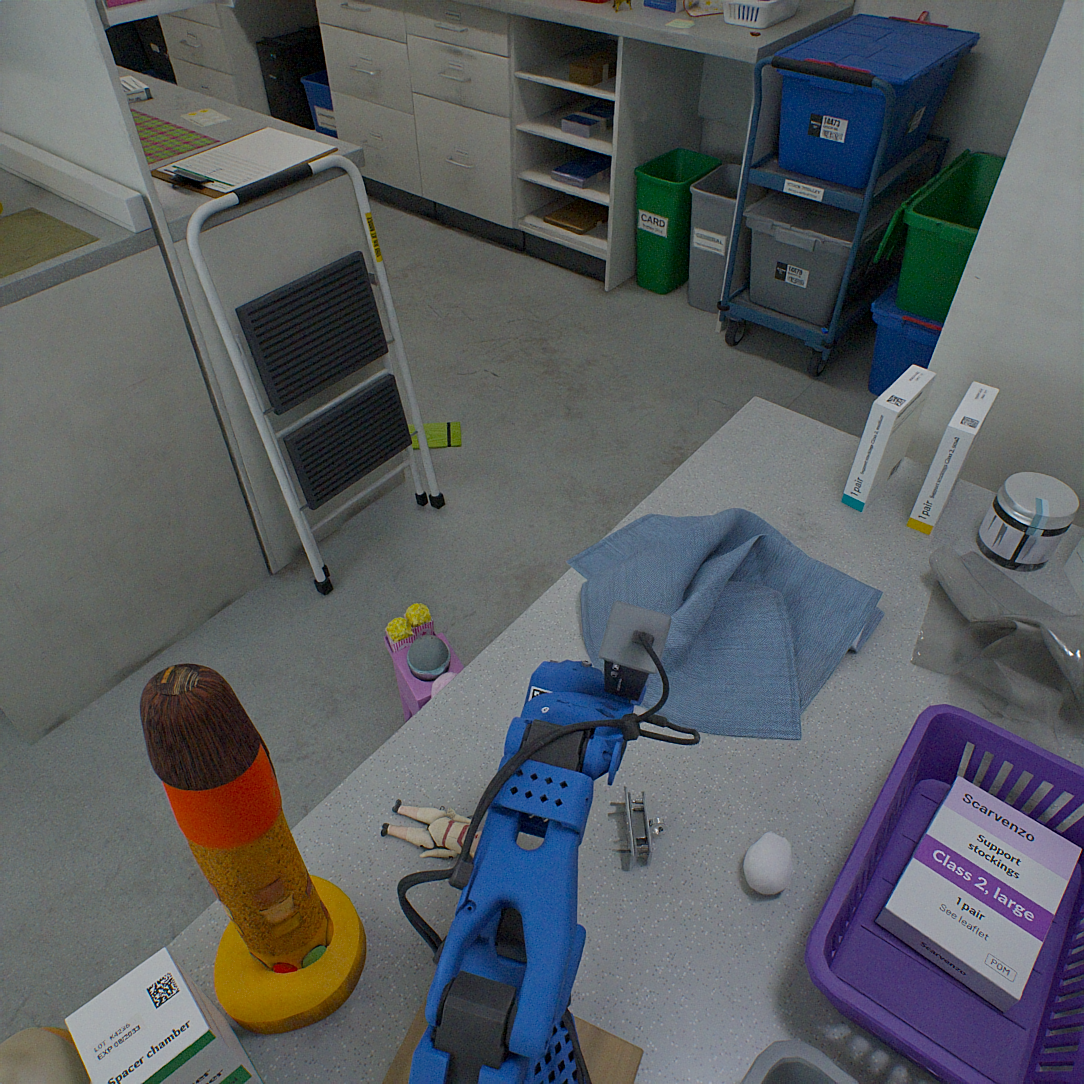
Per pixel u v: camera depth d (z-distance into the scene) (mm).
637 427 2609
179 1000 466
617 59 2673
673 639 785
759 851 650
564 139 2971
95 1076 440
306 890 546
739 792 719
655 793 718
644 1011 597
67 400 1526
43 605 1673
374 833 692
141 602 1864
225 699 399
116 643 1859
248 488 1965
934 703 783
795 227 2547
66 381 1509
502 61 2926
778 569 862
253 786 437
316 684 1915
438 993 393
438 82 3157
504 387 2764
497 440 2561
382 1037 585
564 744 462
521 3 2715
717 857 678
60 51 1396
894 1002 599
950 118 2706
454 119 3207
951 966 604
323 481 1980
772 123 2605
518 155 3153
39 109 1557
